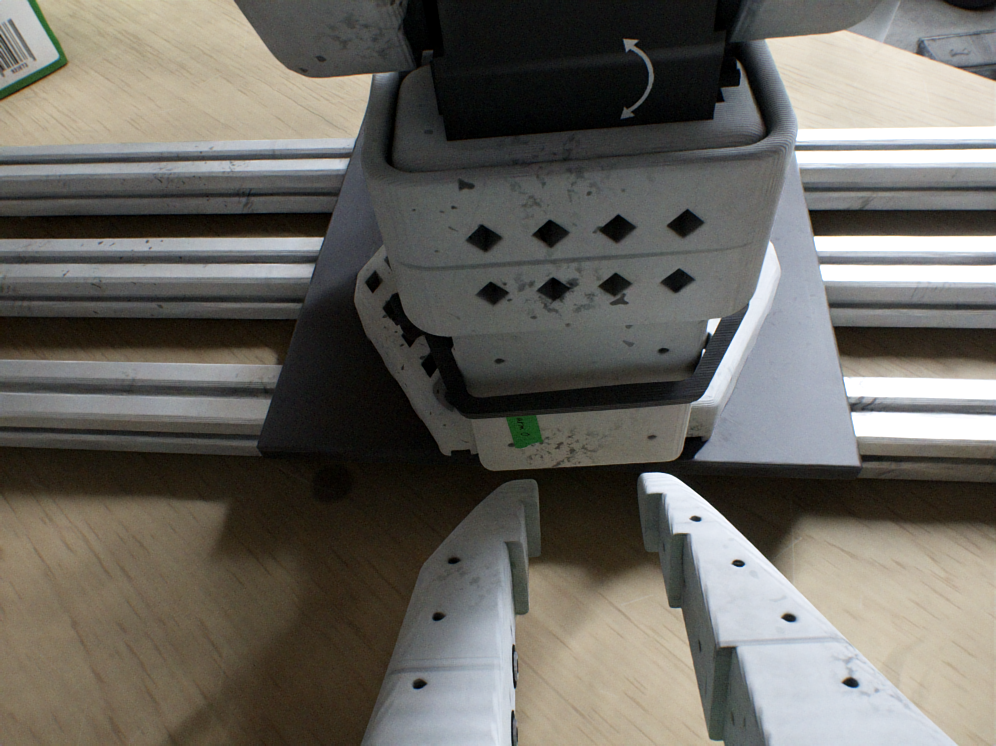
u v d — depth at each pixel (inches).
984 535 7.39
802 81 11.97
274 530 8.13
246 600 7.69
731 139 3.43
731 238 3.69
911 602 7.07
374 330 7.55
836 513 7.66
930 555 7.32
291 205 10.98
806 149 9.96
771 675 3.09
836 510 7.68
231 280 9.35
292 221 11.08
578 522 7.87
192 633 7.53
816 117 11.41
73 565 8.09
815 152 9.73
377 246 9.08
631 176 3.37
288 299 9.68
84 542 8.25
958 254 8.54
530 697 6.89
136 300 9.93
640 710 6.74
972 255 8.52
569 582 7.50
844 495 7.77
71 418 8.33
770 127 3.51
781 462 6.91
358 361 8.06
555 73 3.30
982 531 7.41
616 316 4.14
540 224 3.60
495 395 4.95
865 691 2.98
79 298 10.05
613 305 4.07
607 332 4.44
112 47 14.61
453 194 3.45
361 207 9.53
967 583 7.13
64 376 8.63
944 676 6.67
